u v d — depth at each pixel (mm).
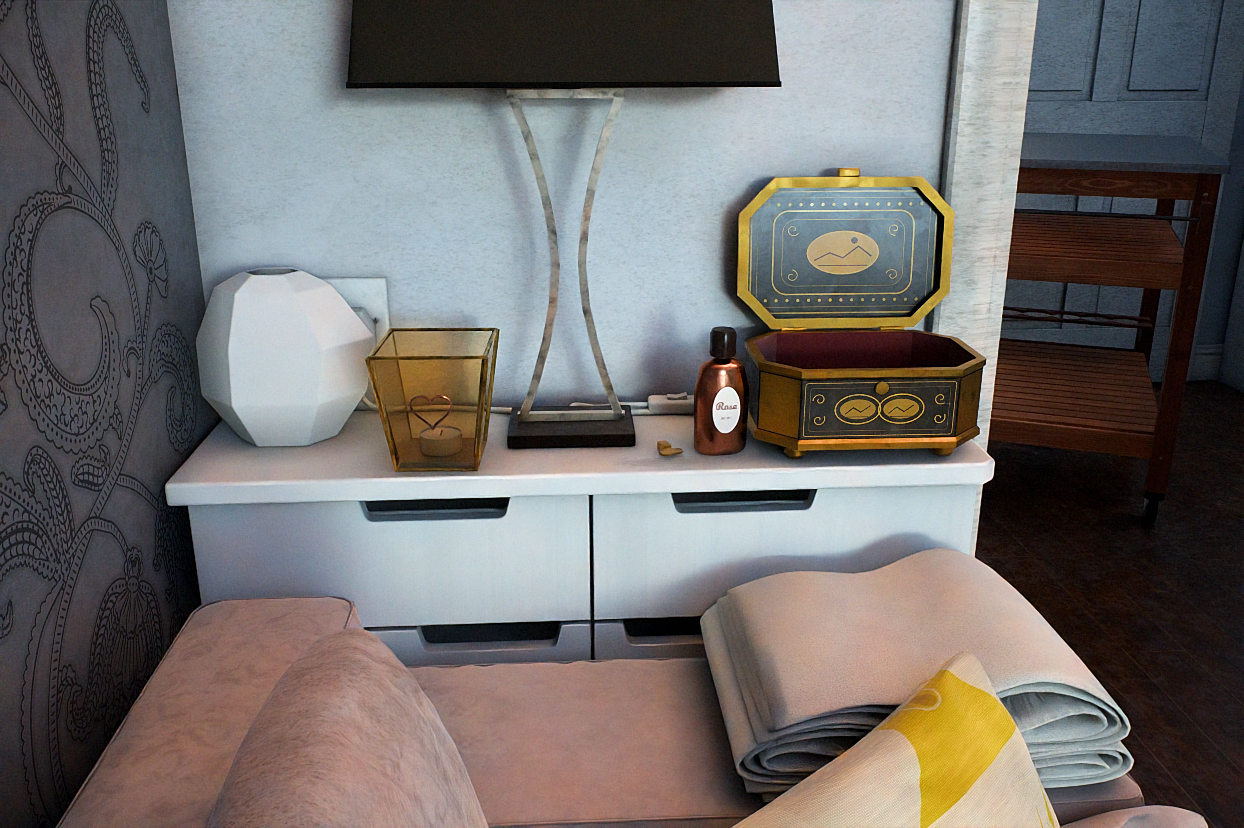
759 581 948
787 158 1078
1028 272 2759
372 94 1034
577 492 958
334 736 509
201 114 1030
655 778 808
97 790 674
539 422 1042
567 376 1136
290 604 894
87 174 817
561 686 921
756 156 1076
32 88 733
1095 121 3712
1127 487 3089
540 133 1055
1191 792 1818
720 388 972
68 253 782
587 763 820
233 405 990
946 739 692
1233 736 1966
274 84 1025
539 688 918
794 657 816
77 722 780
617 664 962
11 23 706
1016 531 2807
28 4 730
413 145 1051
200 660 809
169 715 743
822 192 1063
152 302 945
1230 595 2475
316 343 976
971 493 999
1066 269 2724
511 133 1054
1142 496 3026
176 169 1013
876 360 1085
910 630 852
